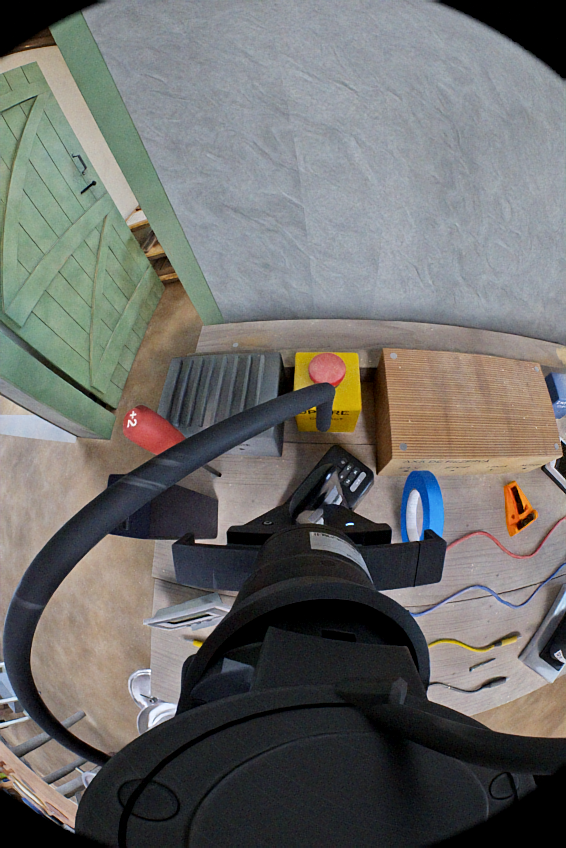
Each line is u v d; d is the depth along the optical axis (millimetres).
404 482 316
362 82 108
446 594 252
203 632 286
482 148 130
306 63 96
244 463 364
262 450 335
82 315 1160
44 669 933
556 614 172
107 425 1436
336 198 254
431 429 251
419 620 247
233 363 334
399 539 292
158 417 199
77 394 1198
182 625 259
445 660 214
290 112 156
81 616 1083
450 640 223
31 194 615
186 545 138
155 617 241
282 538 117
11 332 845
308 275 378
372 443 343
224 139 190
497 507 275
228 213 287
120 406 1537
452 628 231
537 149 85
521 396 240
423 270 327
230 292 425
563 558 213
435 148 157
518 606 210
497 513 272
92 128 802
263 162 218
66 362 1107
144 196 254
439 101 100
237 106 151
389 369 284
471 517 280
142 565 1160
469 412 249
